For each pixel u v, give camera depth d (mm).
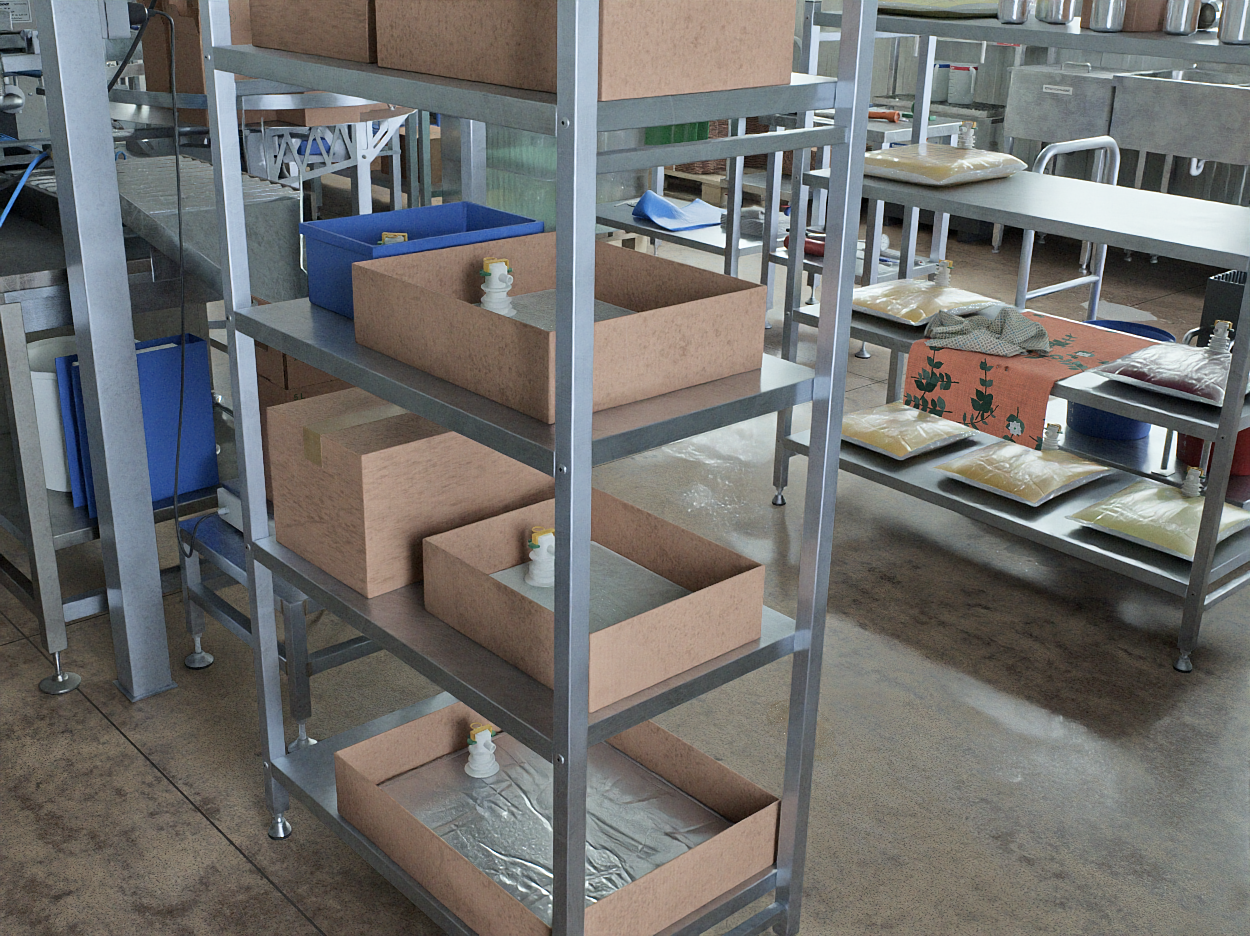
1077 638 3120
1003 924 2218
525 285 2060
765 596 3278
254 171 4110
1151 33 2886
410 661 1876
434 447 1998
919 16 3239
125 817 2423
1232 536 3172
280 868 2305
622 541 2092
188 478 2925
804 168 3463
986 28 2988
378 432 2001
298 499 2081
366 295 1842
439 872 1974
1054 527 3195
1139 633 3149
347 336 1920
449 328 1713
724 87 1542
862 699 2852
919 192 3235
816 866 2343
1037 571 3441
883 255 5320
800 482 3952
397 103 1598
